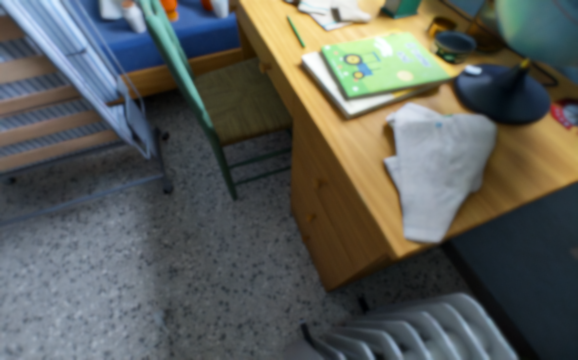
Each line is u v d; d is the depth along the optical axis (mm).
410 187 375
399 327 439
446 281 996
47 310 959
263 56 726
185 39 1184
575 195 584
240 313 946
